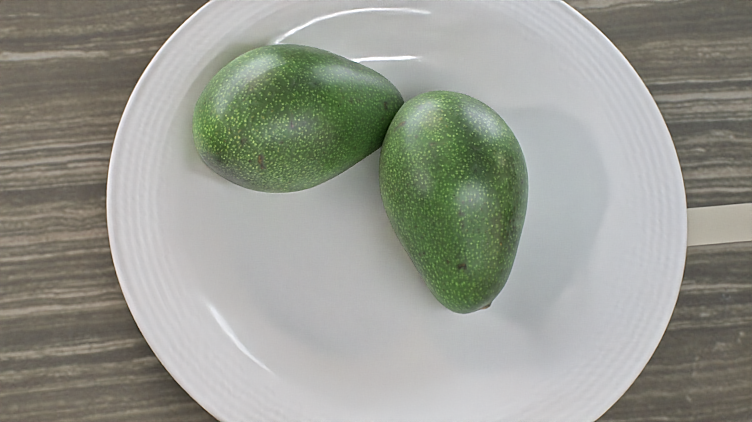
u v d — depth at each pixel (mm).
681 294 790
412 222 739
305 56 745
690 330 785
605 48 797
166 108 767
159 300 736
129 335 761
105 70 804
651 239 766
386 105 762
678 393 774
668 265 762
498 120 751
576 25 800
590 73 792
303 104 733
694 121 821
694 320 787
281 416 723
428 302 770
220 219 767
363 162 791
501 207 737
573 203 784
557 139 792
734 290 793
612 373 743
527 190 752
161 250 744
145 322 732
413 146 739
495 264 740
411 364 755
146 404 751
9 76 798
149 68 773
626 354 746
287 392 729
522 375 745
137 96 768
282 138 730
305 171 741
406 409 735
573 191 785
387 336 762
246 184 746
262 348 741
